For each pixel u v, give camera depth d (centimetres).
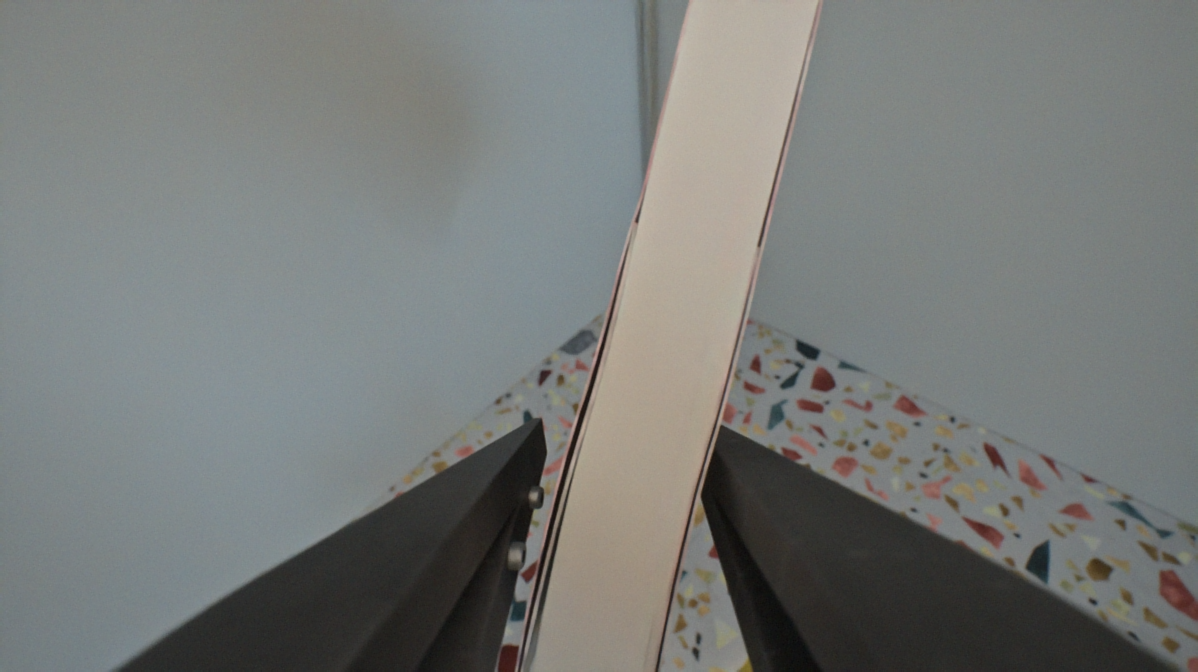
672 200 7.1
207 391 41.0
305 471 52.4
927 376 61.0
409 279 50.9
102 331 33.8
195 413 41.1
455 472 7.0
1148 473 49.0
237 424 44.3
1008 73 38.3
